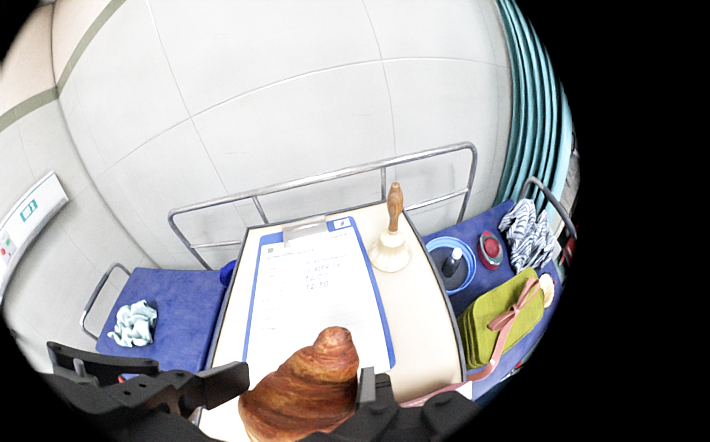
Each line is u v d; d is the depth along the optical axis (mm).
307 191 647
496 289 136
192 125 553
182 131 566
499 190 505
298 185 458
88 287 554
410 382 105
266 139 561
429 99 416
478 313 135
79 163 664
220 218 760
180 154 614
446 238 390
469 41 247
